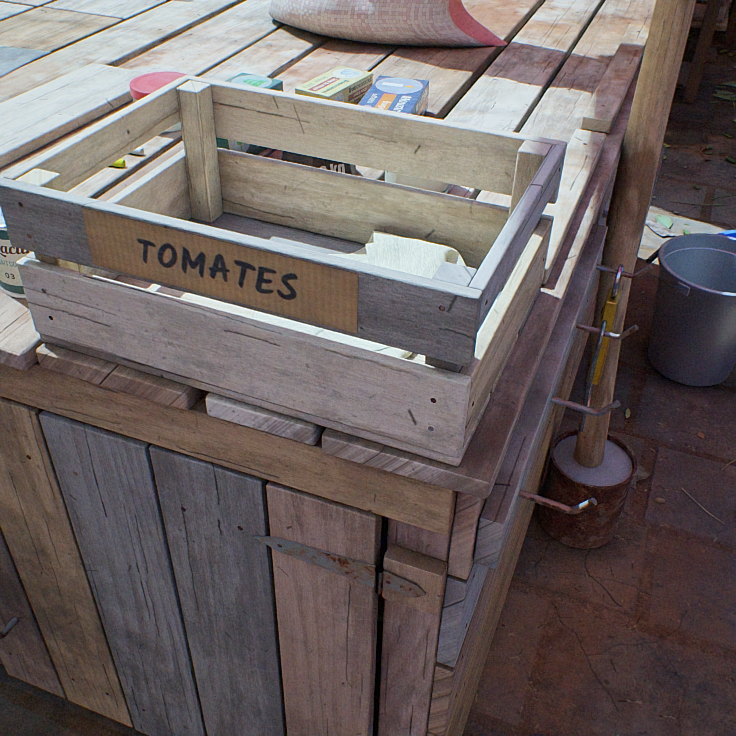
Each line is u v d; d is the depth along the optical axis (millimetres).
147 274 637
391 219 842
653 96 1073
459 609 761
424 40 1418
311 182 854
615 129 1170
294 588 815
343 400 633
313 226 885
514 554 1313
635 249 1212
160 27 1513
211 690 1016
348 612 804
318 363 621
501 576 1142
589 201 991
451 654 807
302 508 735
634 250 1212
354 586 775
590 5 1688
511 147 747
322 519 734
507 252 587
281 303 600
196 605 908
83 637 1068
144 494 817
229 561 831
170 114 825
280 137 837
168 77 1147
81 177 726
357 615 801
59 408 788
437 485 644
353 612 801
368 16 1391
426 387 592
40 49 1400
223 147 1018
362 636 819
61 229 647
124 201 792
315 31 1445
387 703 912
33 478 881
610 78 1275
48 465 854
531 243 737
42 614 1074
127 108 771
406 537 733
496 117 1196
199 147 852
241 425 701
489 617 1117
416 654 835
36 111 1136
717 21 3242
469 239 819
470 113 1207
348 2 1386
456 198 804
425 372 586
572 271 868
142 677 1068
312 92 1166
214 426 715
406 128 777
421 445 628
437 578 721
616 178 1165
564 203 938
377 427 636
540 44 1475
